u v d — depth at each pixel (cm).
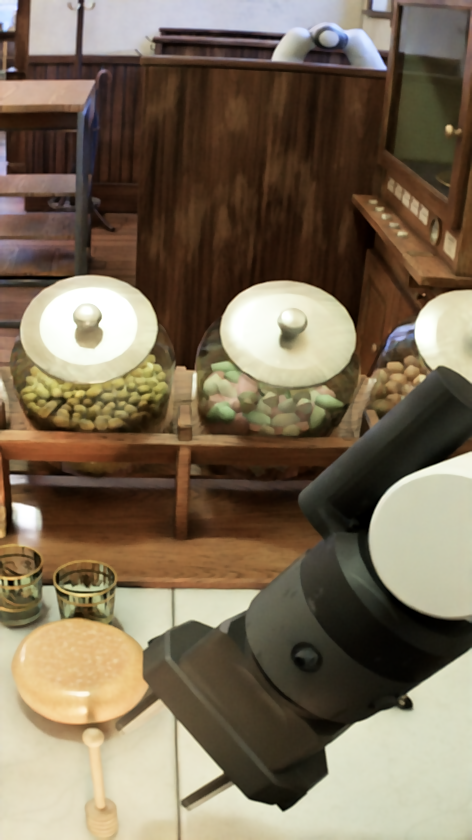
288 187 258.9
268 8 493.7
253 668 43.7
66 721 62.7
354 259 271.3
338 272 273.1
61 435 80.2
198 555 84.3
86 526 87.4
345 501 41.8
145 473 94.2
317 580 40.8
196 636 49.4
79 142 334.3
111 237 499.1
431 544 34.9
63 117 382.1
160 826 56.7
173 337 280.4
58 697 62.3
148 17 492.1
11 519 87.5
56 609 77.4
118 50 501.1
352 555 40.3
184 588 81.5
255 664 43.7
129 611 78.0
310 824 57.5
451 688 70.9
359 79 243.6
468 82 168.7
